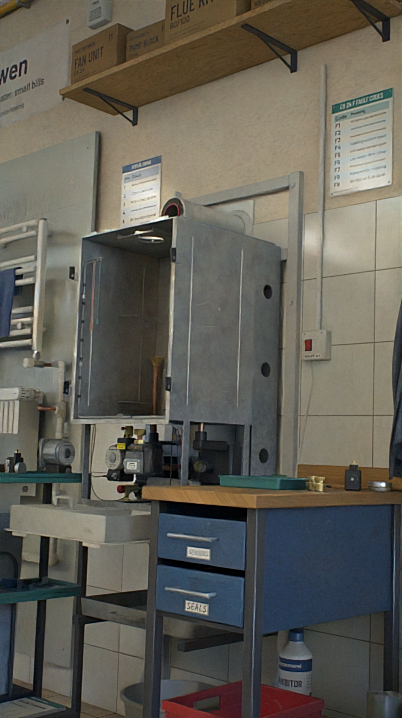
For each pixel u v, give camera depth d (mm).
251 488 2233
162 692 2695
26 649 3365
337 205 2614
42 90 3708
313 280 2640
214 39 2716
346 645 2440
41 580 2806
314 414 2590
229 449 2522
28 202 3646
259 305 2625
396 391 2271
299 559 2046
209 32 2680
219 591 1982
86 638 3182
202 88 3056
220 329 2499
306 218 2681
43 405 3441
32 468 3357
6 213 3749
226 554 1978
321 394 2580
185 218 2425
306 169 2707
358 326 2515
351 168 2588
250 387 2579
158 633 2123
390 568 2313
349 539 2189
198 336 2434
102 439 3228
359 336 2509
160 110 3195
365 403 2475
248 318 2587
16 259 3466
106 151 3385
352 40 2635
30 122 3757
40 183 3600
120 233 2601
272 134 2816
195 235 2444
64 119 3592
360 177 2563
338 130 2634
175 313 2375
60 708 2642
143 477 2754
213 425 2860
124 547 3092
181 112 3117
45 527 2340
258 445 2592
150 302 2876
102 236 2645
